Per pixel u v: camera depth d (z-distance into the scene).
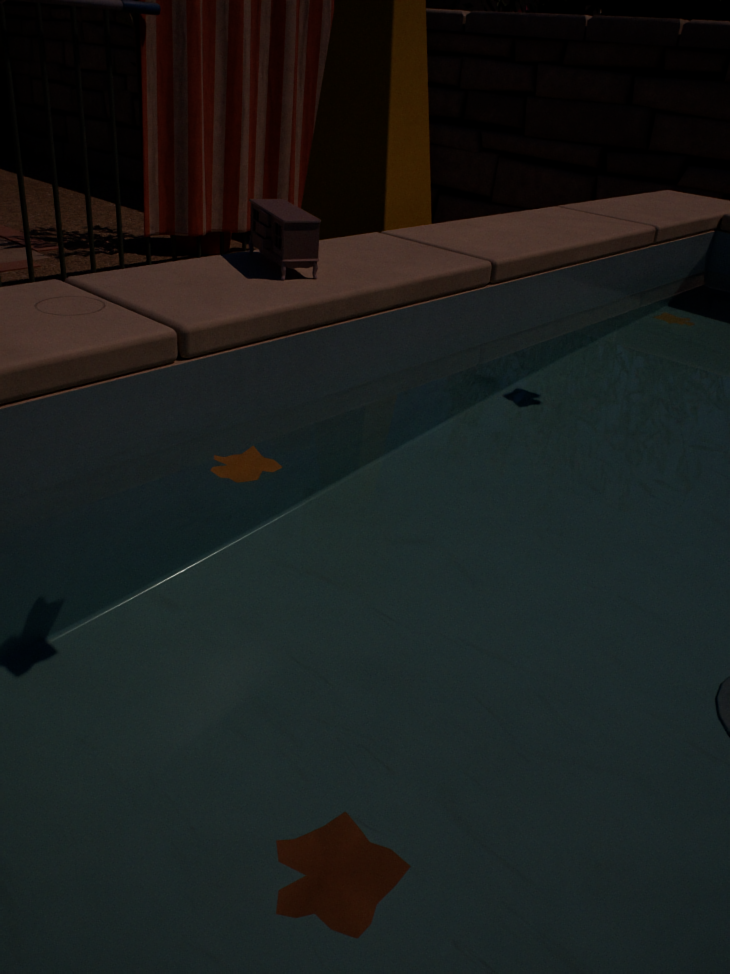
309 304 1.017
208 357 0.926
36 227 3.563
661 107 2.642
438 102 3.185
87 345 0.815
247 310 0.956
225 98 2.612
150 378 0.877
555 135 2.906
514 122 3.002
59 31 4.725
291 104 2.777
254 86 2.682
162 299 0.970
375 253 1.270
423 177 1.651
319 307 1.030
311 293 1.041
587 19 2.719
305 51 2.789
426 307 1.197
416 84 1.555
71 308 0.915
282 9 2.641
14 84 5.226
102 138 4.755
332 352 1.079
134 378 0.861
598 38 2.696
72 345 0.811
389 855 0.421
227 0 2.493
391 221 1.578
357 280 1.116
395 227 1.596
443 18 3.050
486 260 1.303
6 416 0.770
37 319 0.873
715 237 1.952
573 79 2.802
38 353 0.785
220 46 2.540
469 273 1.248
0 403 0.763
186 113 2.495
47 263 3.053
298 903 0.398
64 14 4.643
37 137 5.237
